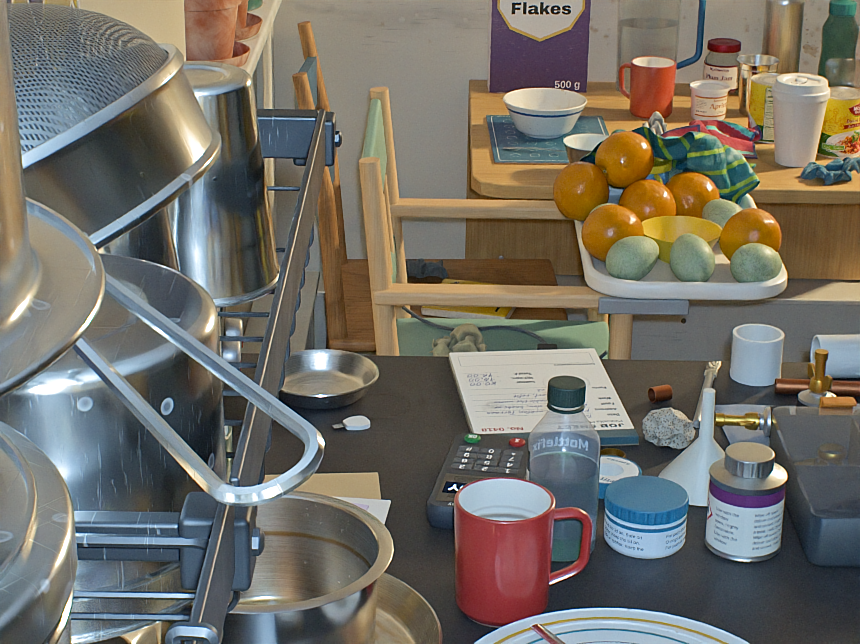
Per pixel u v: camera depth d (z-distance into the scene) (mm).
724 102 3360
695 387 1875
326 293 3162
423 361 1926
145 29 2273
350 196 3708
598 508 1632
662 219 2694
